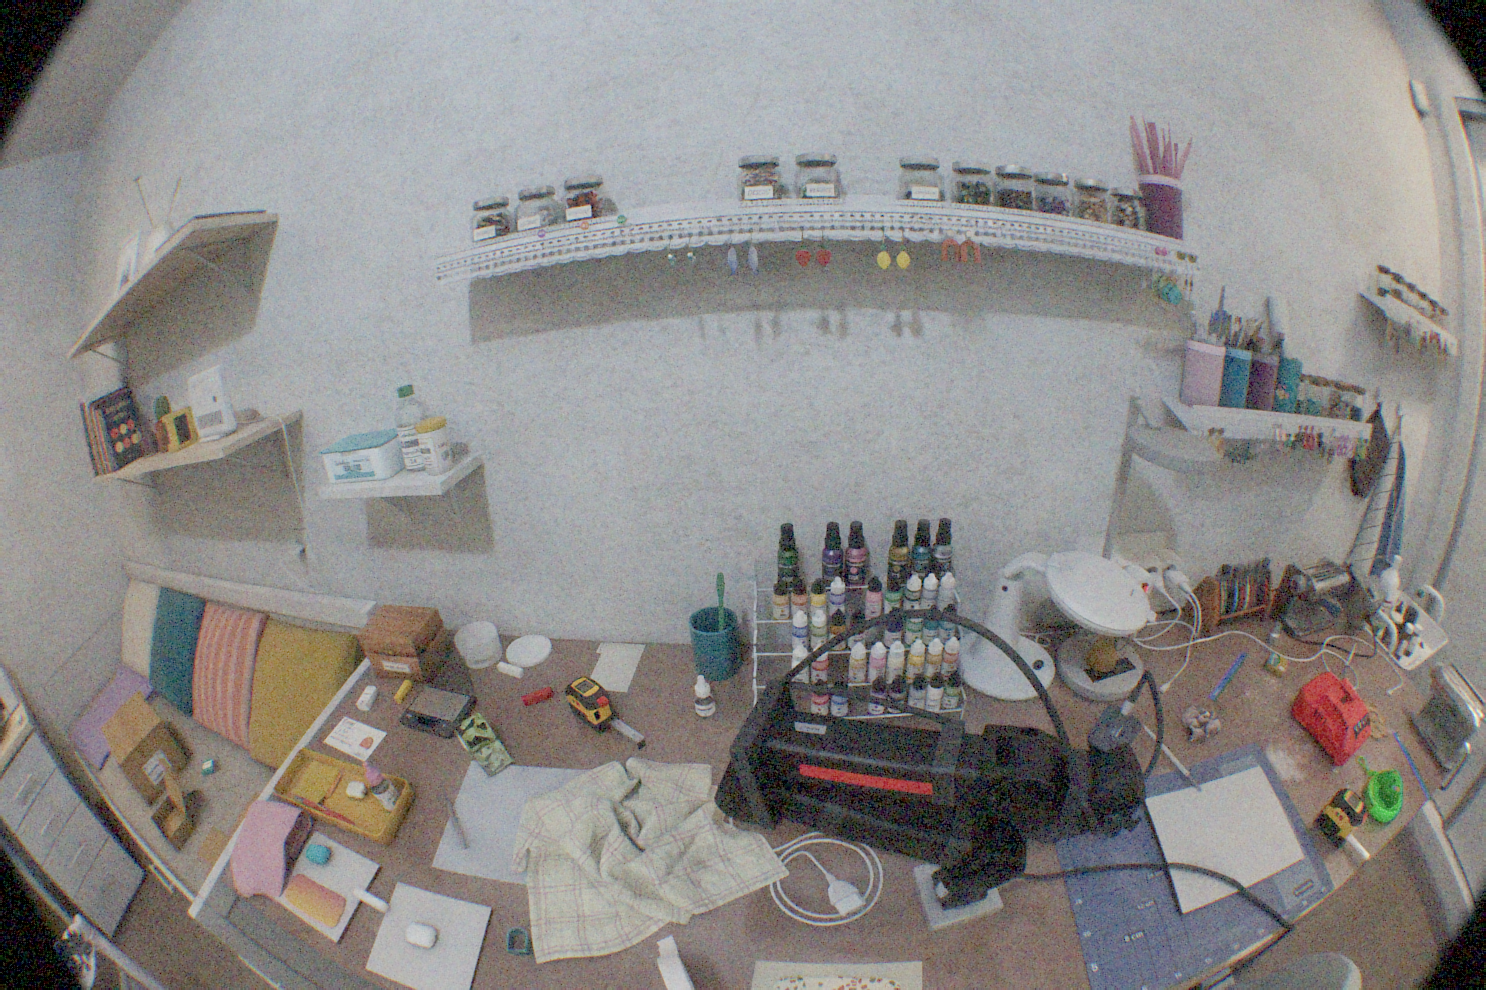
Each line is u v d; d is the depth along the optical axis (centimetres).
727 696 85.7
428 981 35.1
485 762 69.3
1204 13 42.9
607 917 48.4
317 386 83.7
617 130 66.0
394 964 35.7
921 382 79.0
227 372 82.8
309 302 76.8
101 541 101.4
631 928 46.7
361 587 102.5
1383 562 75.0
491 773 68.1
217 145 59.4
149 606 105.6
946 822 44.1
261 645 97.7
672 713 82.3
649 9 57.2
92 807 49.8
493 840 57.2
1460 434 48.7
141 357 80.9
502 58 60.1
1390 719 40.9
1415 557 72.3
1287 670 65.3
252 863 39.1
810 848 58.3
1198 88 51.5
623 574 95.2
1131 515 85.2
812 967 42.7
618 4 56.7
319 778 60.3
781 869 55.1
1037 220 59.0
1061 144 61.7
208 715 88.7
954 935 43.8
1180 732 62.7
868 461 84.5
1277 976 22.7
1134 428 64.8
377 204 69.8
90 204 54.5
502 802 63.6
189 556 108.2
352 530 96.4
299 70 55.5
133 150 51.8
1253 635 77.3
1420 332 48.1
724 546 91.8
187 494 98.2
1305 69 39.4
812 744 43.1
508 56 60.0
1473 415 41.4
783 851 58.1
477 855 54.5
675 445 85.2
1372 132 38.1
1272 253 61.4
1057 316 73.0
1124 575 70.9
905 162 61.0
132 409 76.4
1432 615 62.1
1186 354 69.0
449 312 77.8
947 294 73.4
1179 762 56.3
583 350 79.9
